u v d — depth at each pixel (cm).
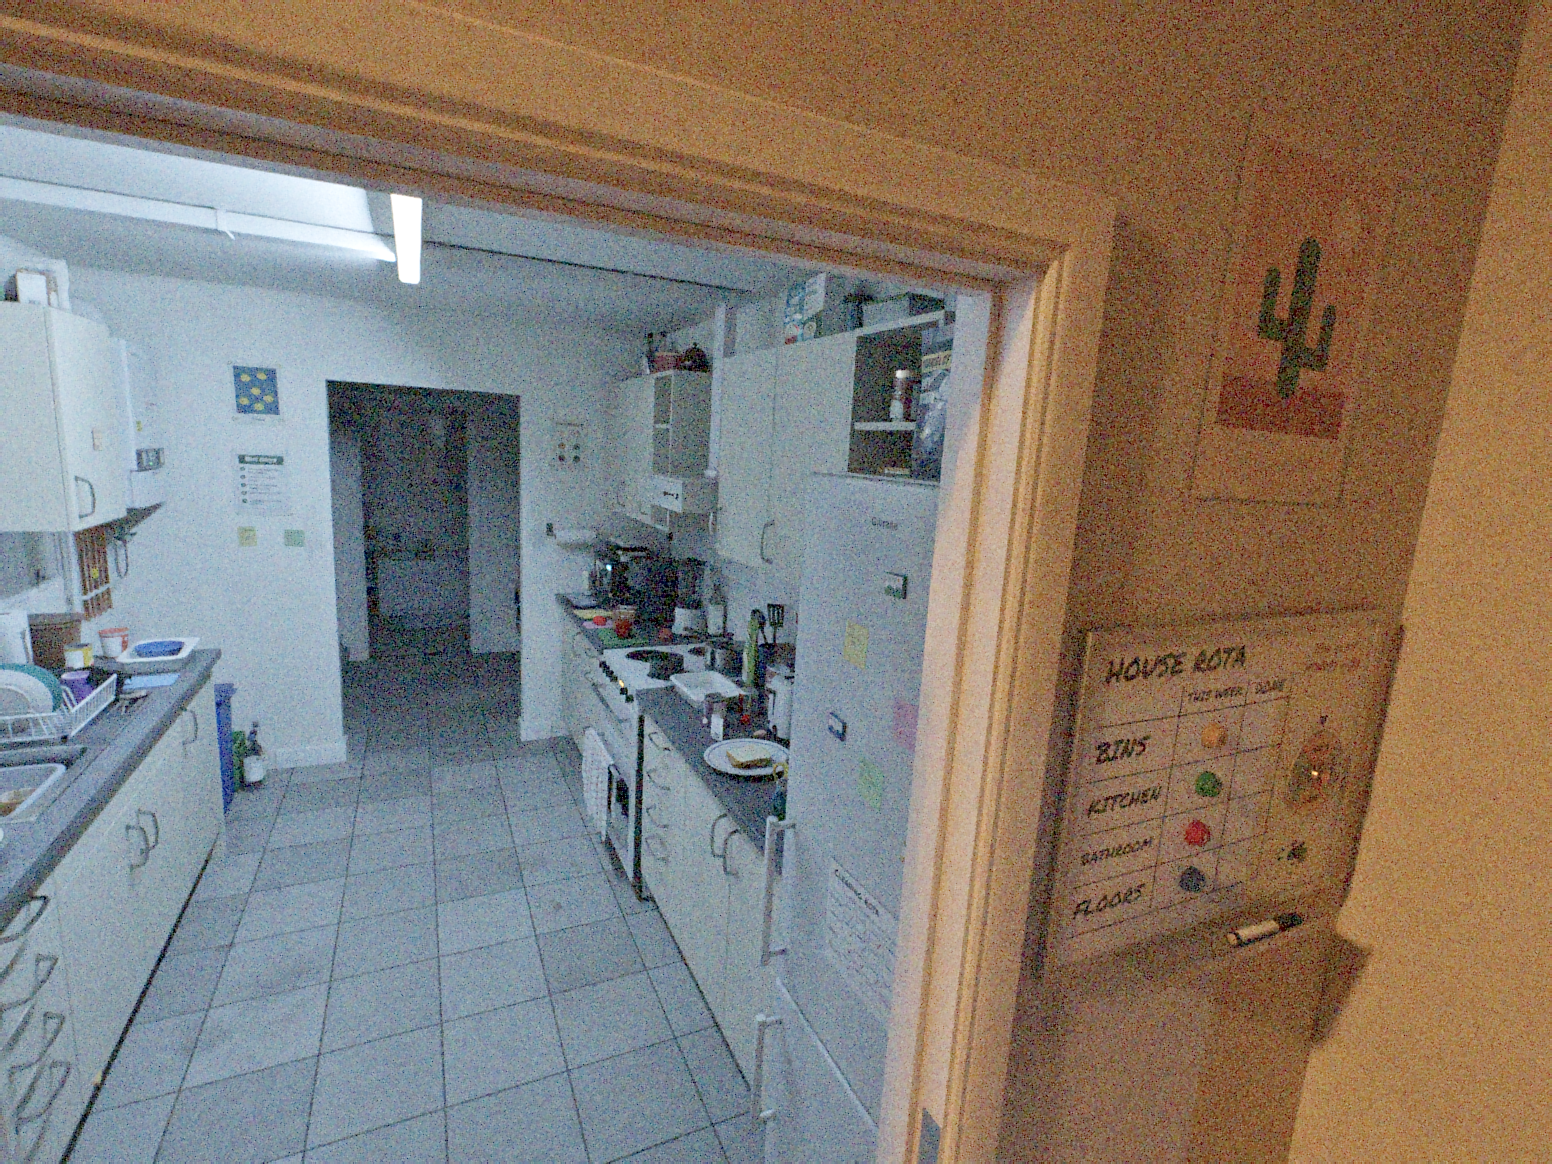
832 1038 145.7
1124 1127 106.3
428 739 446.6
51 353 239.2
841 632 138.5
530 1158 192.3
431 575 736.2
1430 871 111.1
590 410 435.2
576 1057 224.4
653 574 383.3
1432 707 110.3
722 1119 206.6
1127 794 90.7
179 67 42.2
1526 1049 101.8
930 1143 91.1
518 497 618.4
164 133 46.7
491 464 604.7
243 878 302.0
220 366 357.4
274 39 43.2
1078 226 70.9
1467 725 106.7
